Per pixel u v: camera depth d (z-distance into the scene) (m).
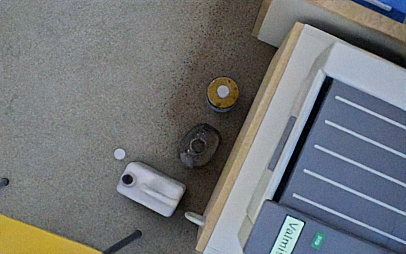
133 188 1.837
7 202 2.034
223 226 1.433
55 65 2.049
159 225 2.030
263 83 1.796
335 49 1.183
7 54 2.051
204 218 1.613
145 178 1.839
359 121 1.202
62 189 2.035
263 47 2.050
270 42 1.959
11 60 2.050
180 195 1.843
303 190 1.198
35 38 2.052
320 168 1.199
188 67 2.048
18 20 2.055
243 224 1.371
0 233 1.575
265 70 2.047
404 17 1.315
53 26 2.054
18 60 2.050
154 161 2.037
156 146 2.039
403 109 1.203
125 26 2.053
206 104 2.043
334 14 1.340
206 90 2.045
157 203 1.836
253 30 1.907
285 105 1.442
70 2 2.056
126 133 2.041
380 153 1.200
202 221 1.519
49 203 2.033
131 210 2.032
